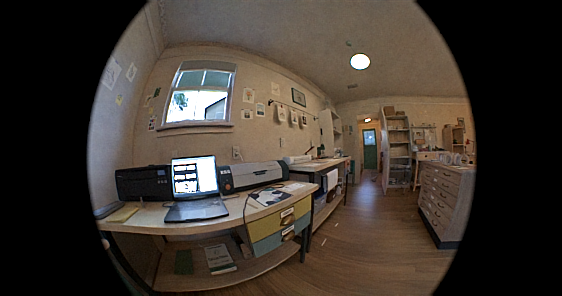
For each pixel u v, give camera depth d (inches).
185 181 14.32
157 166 8.67
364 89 69.08
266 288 15.27
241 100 41.33
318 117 84.91
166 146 19.21
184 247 14.98
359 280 8.91
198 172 17.04
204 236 27.04
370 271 9.37
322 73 64.82
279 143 56.04
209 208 12.91
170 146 20.71
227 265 16.42
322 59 48.52
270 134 52.24
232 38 26.14
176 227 5.69
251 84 44.10
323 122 81.76
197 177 16.60
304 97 71.68
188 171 15.39
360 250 22.16
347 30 16.57
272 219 16.28
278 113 51.70
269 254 25.67
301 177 68.00
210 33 15.48
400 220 19.12
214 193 18.24
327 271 19.55
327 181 33.16
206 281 7.70
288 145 60.43
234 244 28.37
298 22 20.91
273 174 29.57
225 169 22.22
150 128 11.52
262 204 17.09
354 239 30.41
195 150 28.93
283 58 51.33
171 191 11.22
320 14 12.77
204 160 18.67
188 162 15.83
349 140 112.63
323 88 88.08
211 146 33.54
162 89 12.31
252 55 42.35
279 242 17.16
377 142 145.48
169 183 11.00
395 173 61.24
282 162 34.01
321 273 19.51
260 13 14.19
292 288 15.26
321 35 27.41
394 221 22.62
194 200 14.36
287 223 17.34
